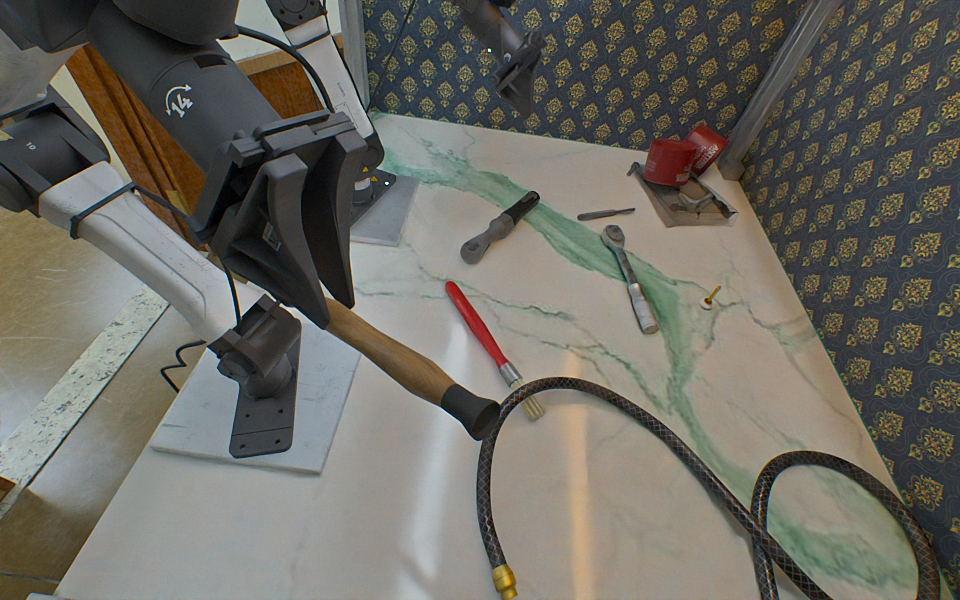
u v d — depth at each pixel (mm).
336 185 265
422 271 775
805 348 742
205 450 526
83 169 424
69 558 1082
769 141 978
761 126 1010
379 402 603
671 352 709
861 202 715
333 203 274
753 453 607
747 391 673
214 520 491
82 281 1638
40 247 1727
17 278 1619
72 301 1576
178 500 501
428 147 1045
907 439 588
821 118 831
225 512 497
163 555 465
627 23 922
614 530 524
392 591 464
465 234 851
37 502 1154
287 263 274
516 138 1113
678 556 512
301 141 230
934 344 572
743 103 1015
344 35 965
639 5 896
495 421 230
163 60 233
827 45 844
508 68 741
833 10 833
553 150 1092
